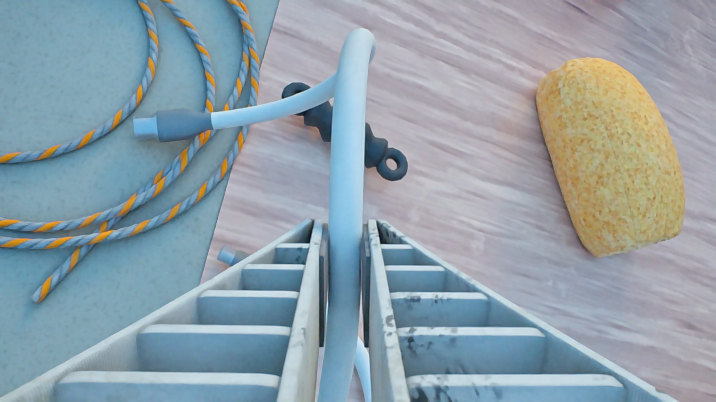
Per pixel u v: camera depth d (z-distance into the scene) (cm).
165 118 24.8
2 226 22.0
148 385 6.2
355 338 13.0
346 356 13.1
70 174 23.9
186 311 8.4
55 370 6.3
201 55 27.7
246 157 27.2
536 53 37.5
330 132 27.7
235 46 28.9
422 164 31.1
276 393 6.3
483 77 34.9
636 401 6.2
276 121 28.4
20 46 24.7
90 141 24.4
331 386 13.5
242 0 29.4
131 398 6.3
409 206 30.0
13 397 5.8
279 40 29.9
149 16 27.1
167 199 25.2
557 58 38.1
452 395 6.3
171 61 27.3
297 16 30.9
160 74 26.9
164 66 27.1
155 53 26.7
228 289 9.5
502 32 36.8
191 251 24.9
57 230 22.7
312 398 9.1
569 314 32.0
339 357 13.1
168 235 24.8
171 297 24.0
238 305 8.7
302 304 8.3
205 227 25.5
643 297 34.6
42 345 21.6
